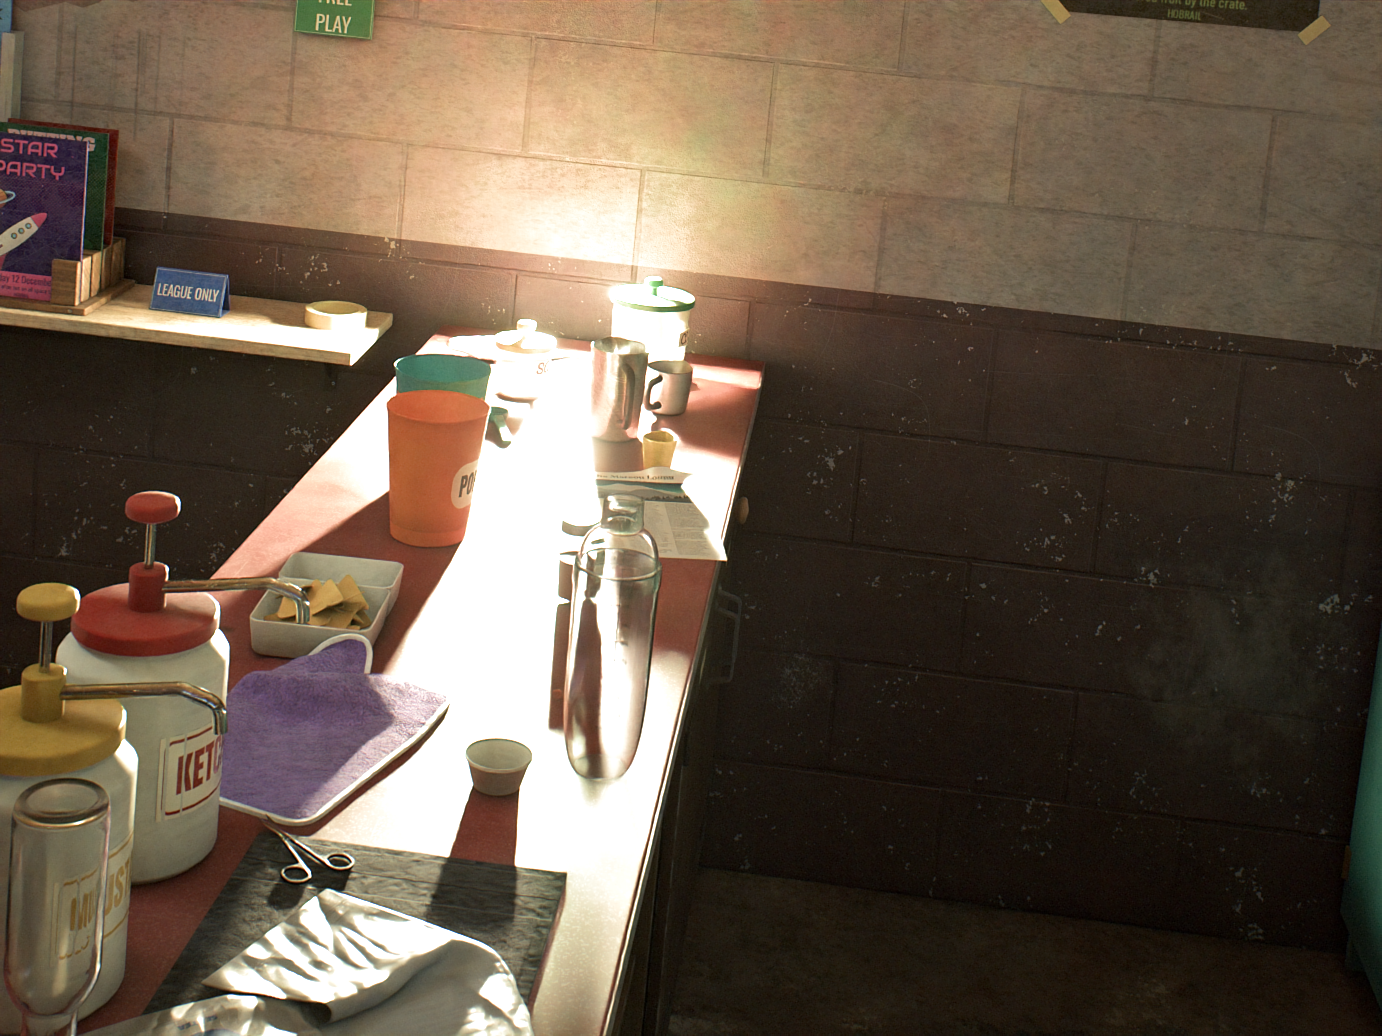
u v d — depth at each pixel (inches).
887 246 129.04
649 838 67.84
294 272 132.74
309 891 62.22
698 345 130.91
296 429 134.00
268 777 69.07
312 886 62.50
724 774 134.20
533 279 131.36
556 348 127.64
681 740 97.77
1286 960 130.48
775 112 128.66
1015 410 129.56
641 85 129.22
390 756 71.36
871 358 129.99
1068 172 127.46
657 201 130.02
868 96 128.02
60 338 134.71
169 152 132.53
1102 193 127.43
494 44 129.76
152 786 61.44
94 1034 54.17
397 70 130.52
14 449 135.93
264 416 134.09
